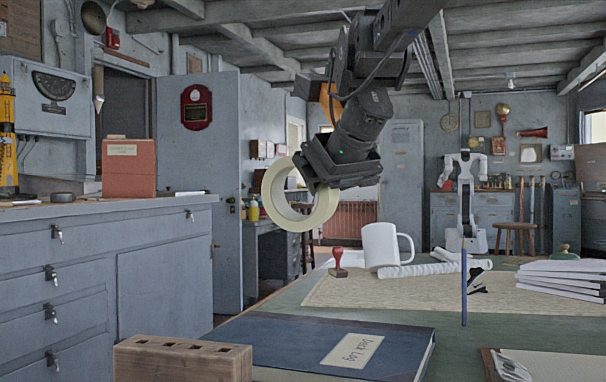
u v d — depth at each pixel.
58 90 3.026
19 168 2.987
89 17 3.332
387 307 0.880
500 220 7.065
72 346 1.973
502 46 5.026
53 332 1.879
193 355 0.461
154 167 2.429
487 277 1.130
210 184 4.117
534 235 7.326
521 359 0.618
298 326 0.703
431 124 7.733
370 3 3.342
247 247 4.226
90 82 3.300
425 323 0.791
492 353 0.584
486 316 0.827
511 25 4.344
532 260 1.339
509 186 7.045
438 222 7.320
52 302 1.886
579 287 0.918
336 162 0.677
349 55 0.594
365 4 3.352
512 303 0.896
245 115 6.041
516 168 7.381
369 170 0.700
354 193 8.112
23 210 1.718
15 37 2.957
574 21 4.249
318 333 0.670
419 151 7.310
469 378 0.573
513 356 0.628
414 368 0.544
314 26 4.219
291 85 6.749
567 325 0.773
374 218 7.875
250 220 4.271
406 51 0.564
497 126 7.448
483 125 7.503
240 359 0.461
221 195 4.088
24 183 2.801
